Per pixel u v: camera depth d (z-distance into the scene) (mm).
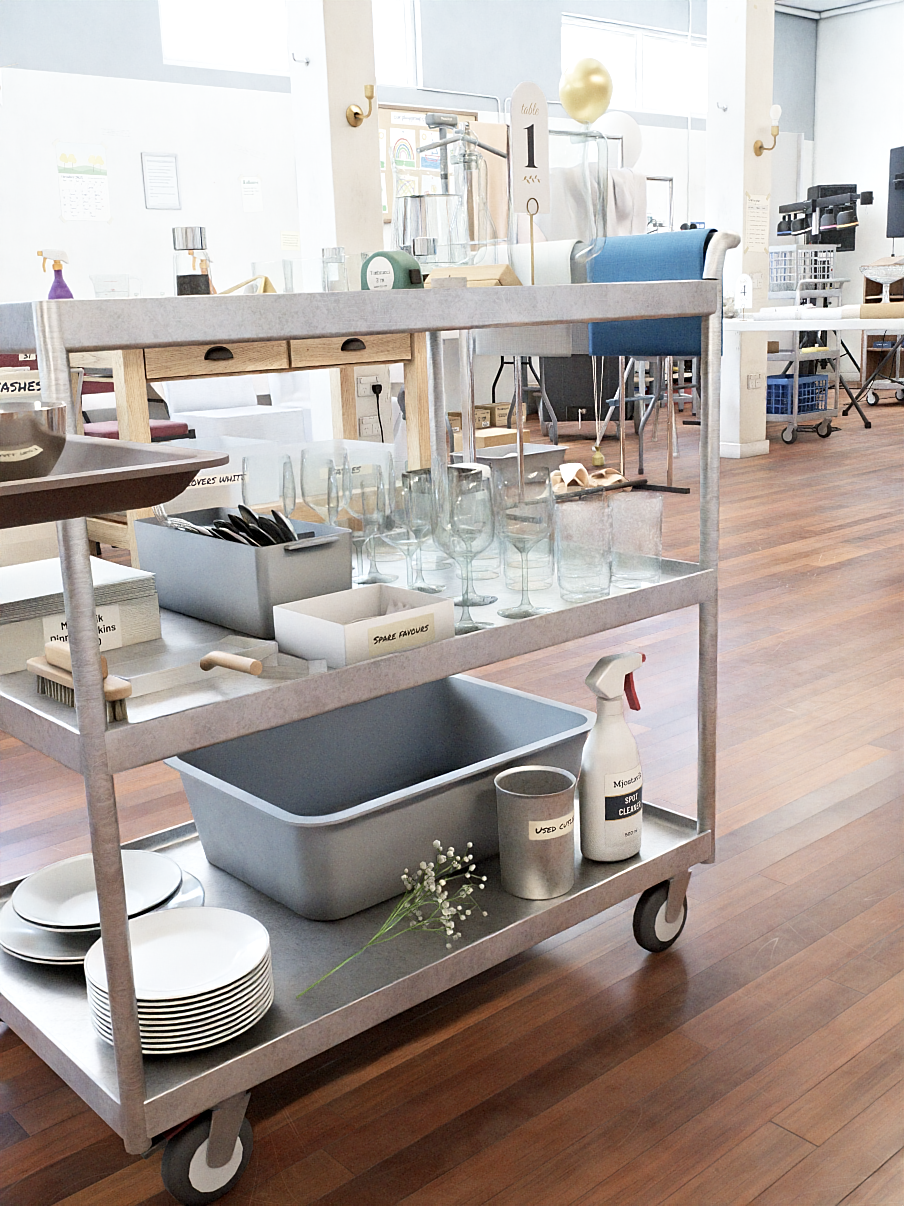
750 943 1735
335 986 1378
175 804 2305
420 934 1484
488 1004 1610
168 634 1470
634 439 7807
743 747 2479
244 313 1102
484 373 9438
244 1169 1287
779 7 11008
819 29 11484
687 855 1664
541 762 1692
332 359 4197
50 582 1414
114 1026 1133
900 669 2940
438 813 1583
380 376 5073
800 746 2472
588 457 7025
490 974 1681
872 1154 1304
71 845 2144
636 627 3402
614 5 9759
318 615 1412
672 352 1665
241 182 7854
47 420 663
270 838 1527
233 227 7866
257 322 1111
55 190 7090
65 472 748
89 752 1071
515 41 9154
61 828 2217
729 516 5018
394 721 1939
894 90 11059
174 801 2319
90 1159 1344
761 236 6579
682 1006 1588
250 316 1106
